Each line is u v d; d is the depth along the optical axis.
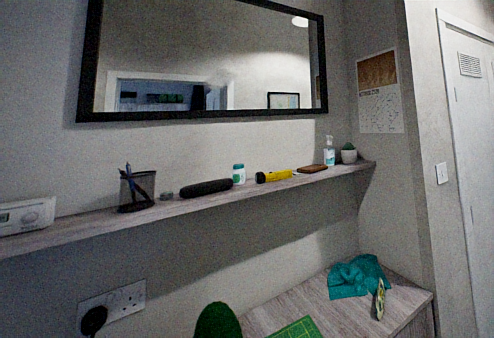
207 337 0.517
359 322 0.800
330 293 0.940
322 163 1.196
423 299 0.883
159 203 0.709
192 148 0.862
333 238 1.169
